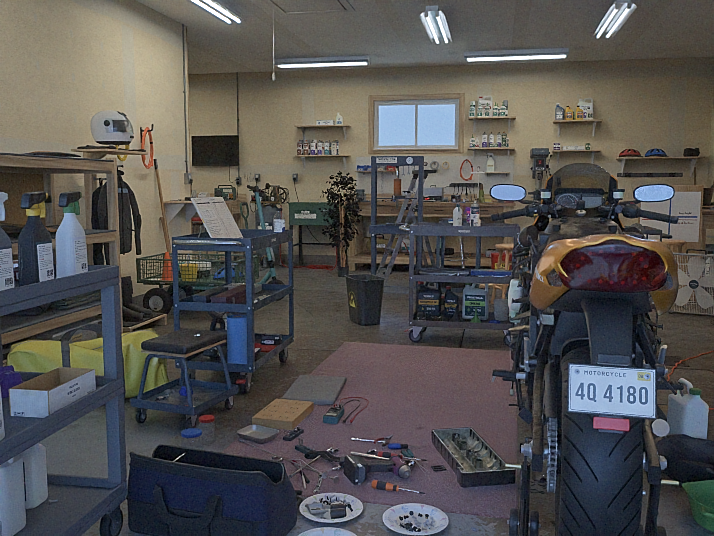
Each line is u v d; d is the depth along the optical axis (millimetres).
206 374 4098
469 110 9048
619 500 1624
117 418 2112
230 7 6206
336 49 8158
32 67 4708
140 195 6177
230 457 2280
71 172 4768
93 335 5074
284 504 2167
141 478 2188
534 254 2621
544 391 2097
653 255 1561
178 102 6865
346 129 9592
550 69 8961
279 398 3636
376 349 4713
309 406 3371
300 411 3282
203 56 8610
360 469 2561
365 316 5516
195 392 3438
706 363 4372
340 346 4805
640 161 8862
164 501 2158
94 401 1973
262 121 9825
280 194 9624
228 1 6049
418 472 2685
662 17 6596
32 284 1687
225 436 3082
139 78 6110
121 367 2123
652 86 8736
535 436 1985
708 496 2404
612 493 1623
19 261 1777
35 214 1795
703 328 5455
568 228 2703
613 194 2909
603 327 1579
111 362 2095
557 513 2047
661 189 3072
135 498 2197
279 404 3387
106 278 2024
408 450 2871
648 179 8867
